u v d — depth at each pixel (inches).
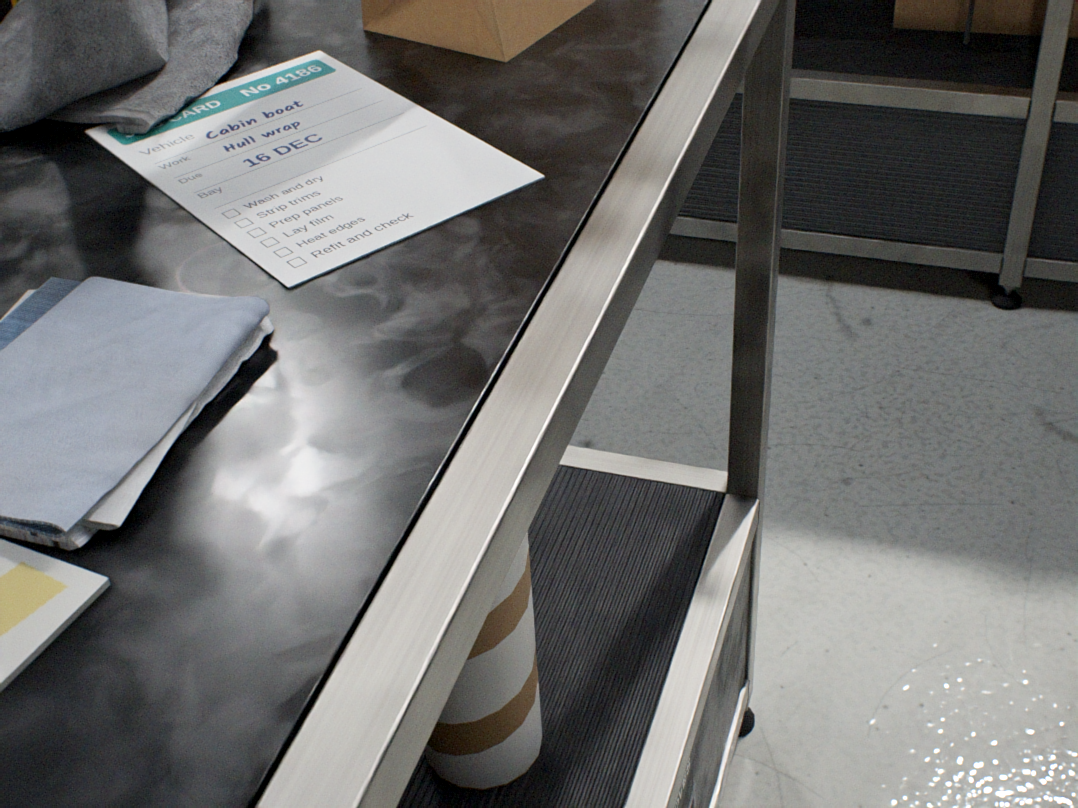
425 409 22.57
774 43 40.08
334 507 20.82
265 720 17.74
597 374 24.66
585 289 25.09
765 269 44.51
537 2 33.32
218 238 27.03
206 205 27.94
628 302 26.09
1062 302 80.90
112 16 30.40
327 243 26.61
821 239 81.65
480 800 40.56
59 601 19.39
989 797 54.97
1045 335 78.48
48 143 30.44
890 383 75.71
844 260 85.40
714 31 33.51
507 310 24.68
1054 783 55.36
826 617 62.67
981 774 55.82
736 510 49.66
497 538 20.41
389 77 32.32
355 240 26.65
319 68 32.73
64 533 19.96
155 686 18.26
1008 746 56.82
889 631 61.87
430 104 31.15
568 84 31.63
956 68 76.37
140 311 24.34
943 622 62.15
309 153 29.47
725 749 53.11
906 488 69.10
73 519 20.08
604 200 27.52
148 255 26.65
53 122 31.22
